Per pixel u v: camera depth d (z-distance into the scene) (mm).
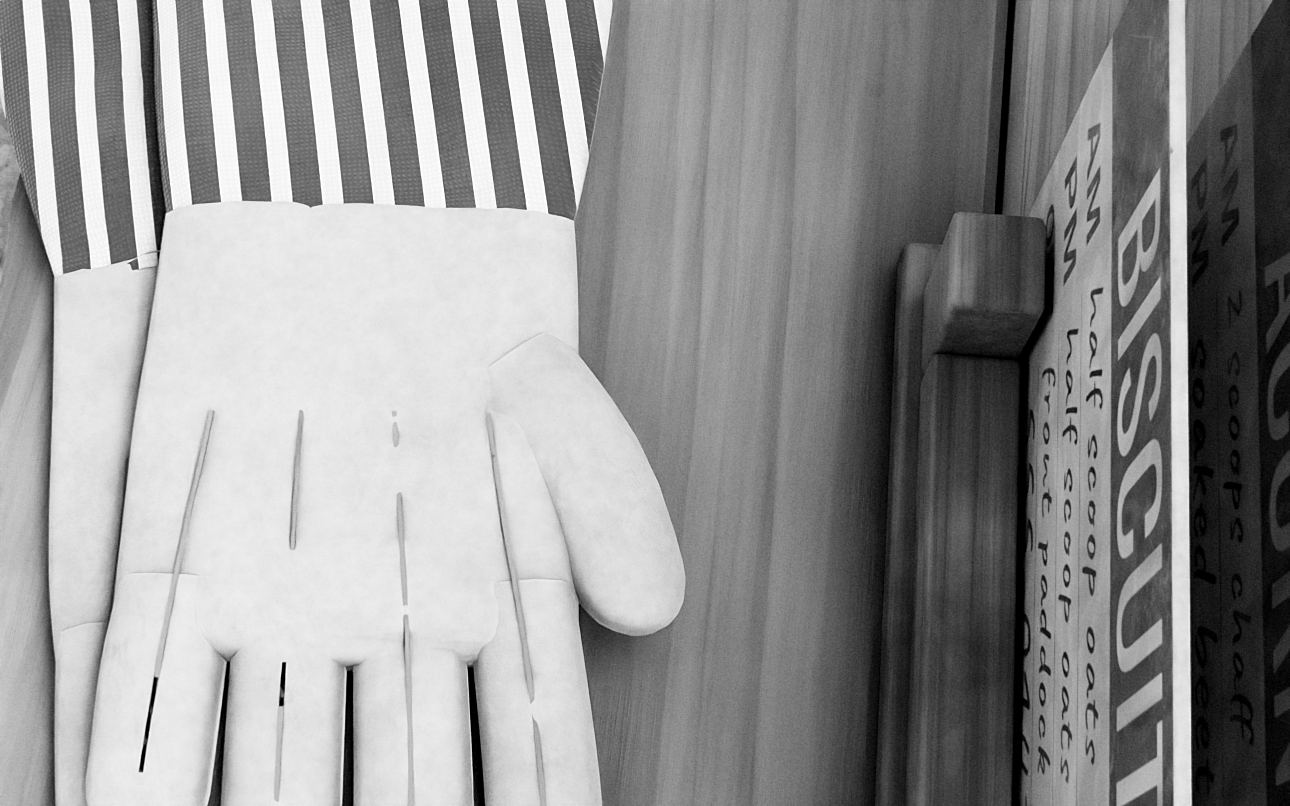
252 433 480
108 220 517
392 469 476
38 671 495
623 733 489
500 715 460
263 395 483
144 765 453
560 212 502
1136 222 383
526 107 507
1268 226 395
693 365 520
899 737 475
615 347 522
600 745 488
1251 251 405
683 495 509
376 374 483
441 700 460
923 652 462
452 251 495
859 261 529
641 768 487
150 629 463
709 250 530
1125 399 380
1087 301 422
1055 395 449
